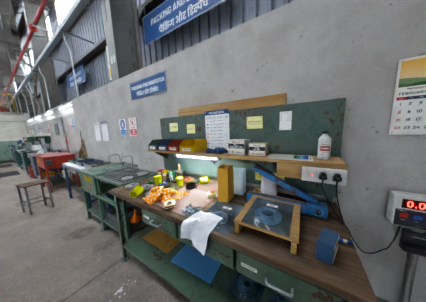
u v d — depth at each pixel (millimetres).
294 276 627
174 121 1835
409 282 897
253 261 722
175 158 1924
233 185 1276
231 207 1087
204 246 836
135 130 2442
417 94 836
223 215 957
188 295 1080
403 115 875
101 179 1880
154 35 2604
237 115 1374
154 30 2586
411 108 855
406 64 842
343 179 794
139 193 1318
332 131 1016
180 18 2253
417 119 849
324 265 607
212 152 1346
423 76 816
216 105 1480
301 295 620
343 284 532
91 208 2438
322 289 574
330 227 836
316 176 857
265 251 686
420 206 816
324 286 548
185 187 1437
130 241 1638
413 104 849
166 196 1266
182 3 2194
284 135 1183
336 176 791
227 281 1170
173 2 2280
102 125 3092
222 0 1867
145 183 1663
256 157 1095
